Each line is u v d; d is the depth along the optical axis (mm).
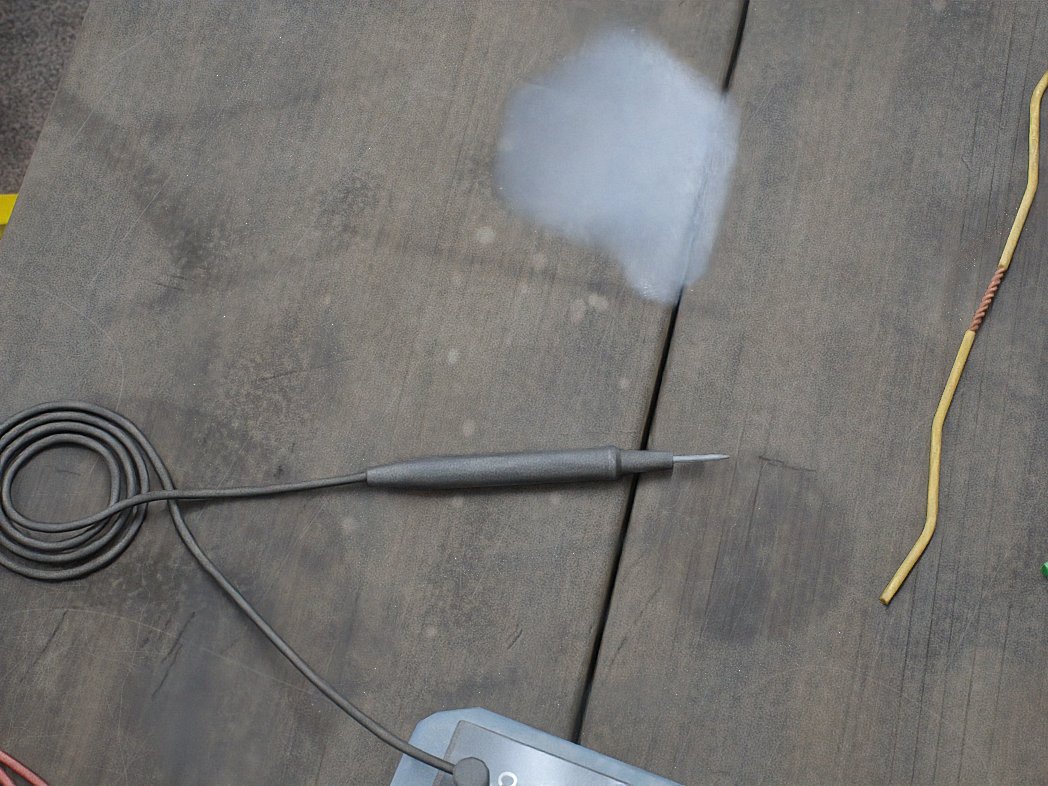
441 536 741
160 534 739
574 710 719
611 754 712
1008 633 730
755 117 807
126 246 782
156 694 717
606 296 778
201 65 812
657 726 716
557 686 721
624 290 779
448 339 770
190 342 768
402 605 731
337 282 778
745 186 796
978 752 714
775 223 790
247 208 789
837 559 740
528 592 734
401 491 747
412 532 741
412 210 790
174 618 728
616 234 787
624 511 748
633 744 713
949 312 777
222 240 784
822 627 730
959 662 726
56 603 729
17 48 1867
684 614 731
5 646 723
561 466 740
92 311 772
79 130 801
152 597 731
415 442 754
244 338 769
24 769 704
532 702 719
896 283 781
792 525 744
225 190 792
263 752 710
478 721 677
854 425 759
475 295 777
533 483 744
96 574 733
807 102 810
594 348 769
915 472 753
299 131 802
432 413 759
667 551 740
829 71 816
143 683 719
